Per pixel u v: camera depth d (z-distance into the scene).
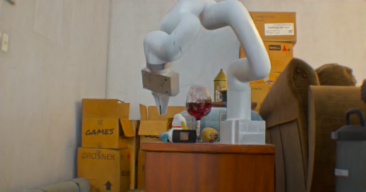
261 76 1.323
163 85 1.262
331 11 4.622
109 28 4.937
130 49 4.875
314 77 1.409
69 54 3.776
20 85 2.887
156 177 1.313
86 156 3.850
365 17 4.563
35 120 3.120
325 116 1.273
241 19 1.268
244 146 1.281
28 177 2.990
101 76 4.695
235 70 1.382
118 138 3.850
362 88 1.043
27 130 2.991
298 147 1.523
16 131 2.829
